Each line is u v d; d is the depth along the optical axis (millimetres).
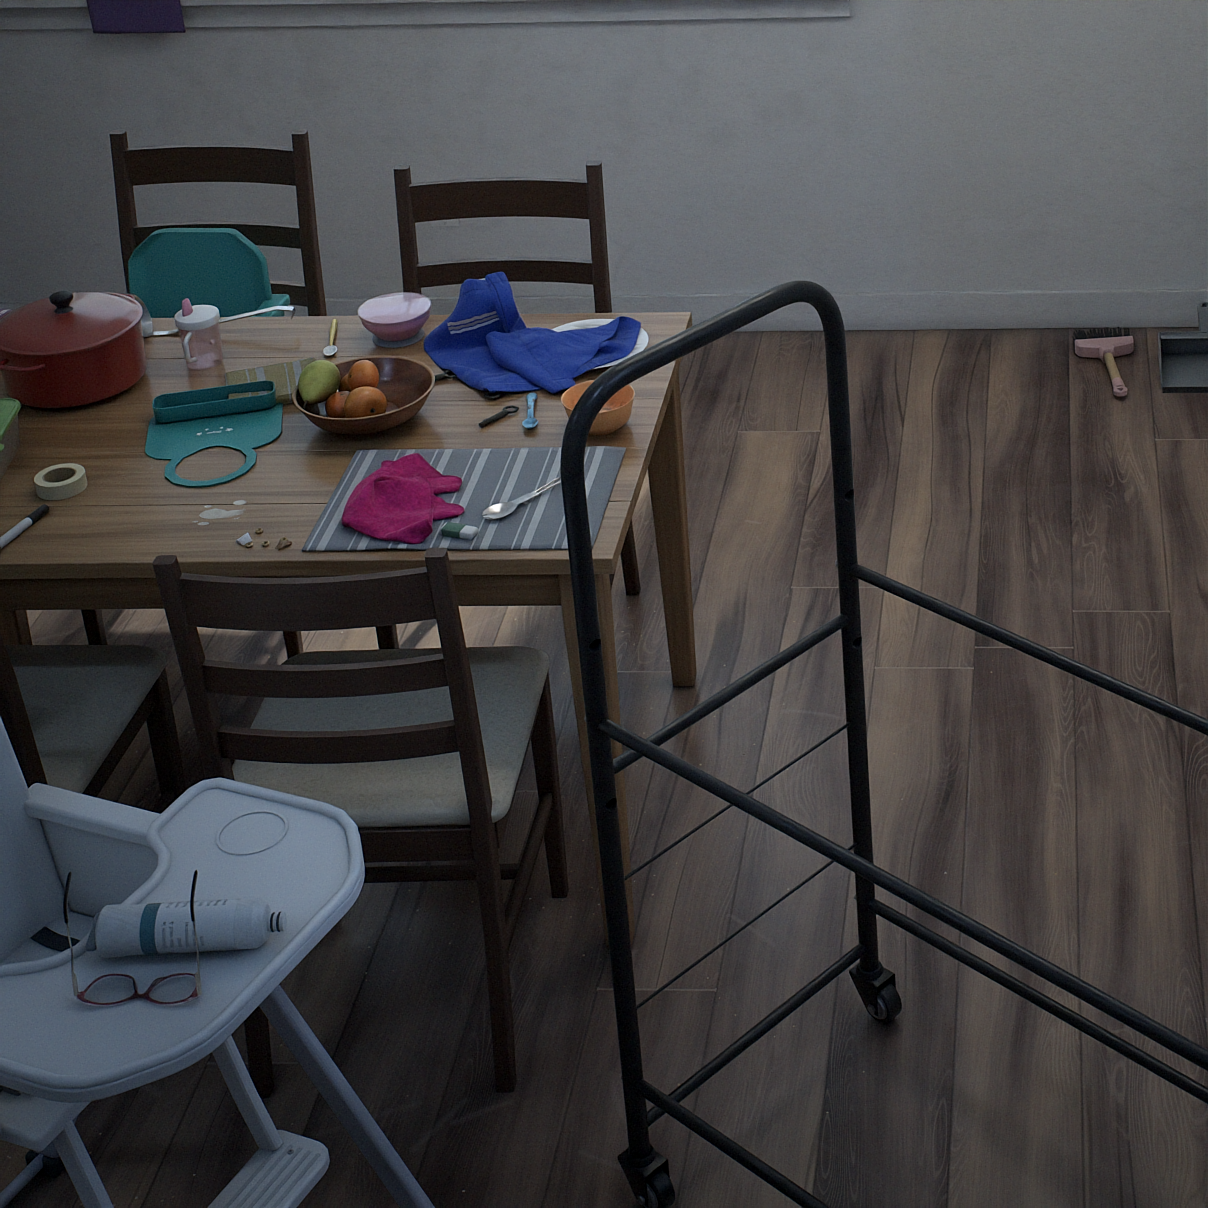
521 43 5725
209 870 2926
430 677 3364
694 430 5518
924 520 5099
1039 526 5055
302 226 4787
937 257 5875
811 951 3883
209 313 4196
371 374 3961
